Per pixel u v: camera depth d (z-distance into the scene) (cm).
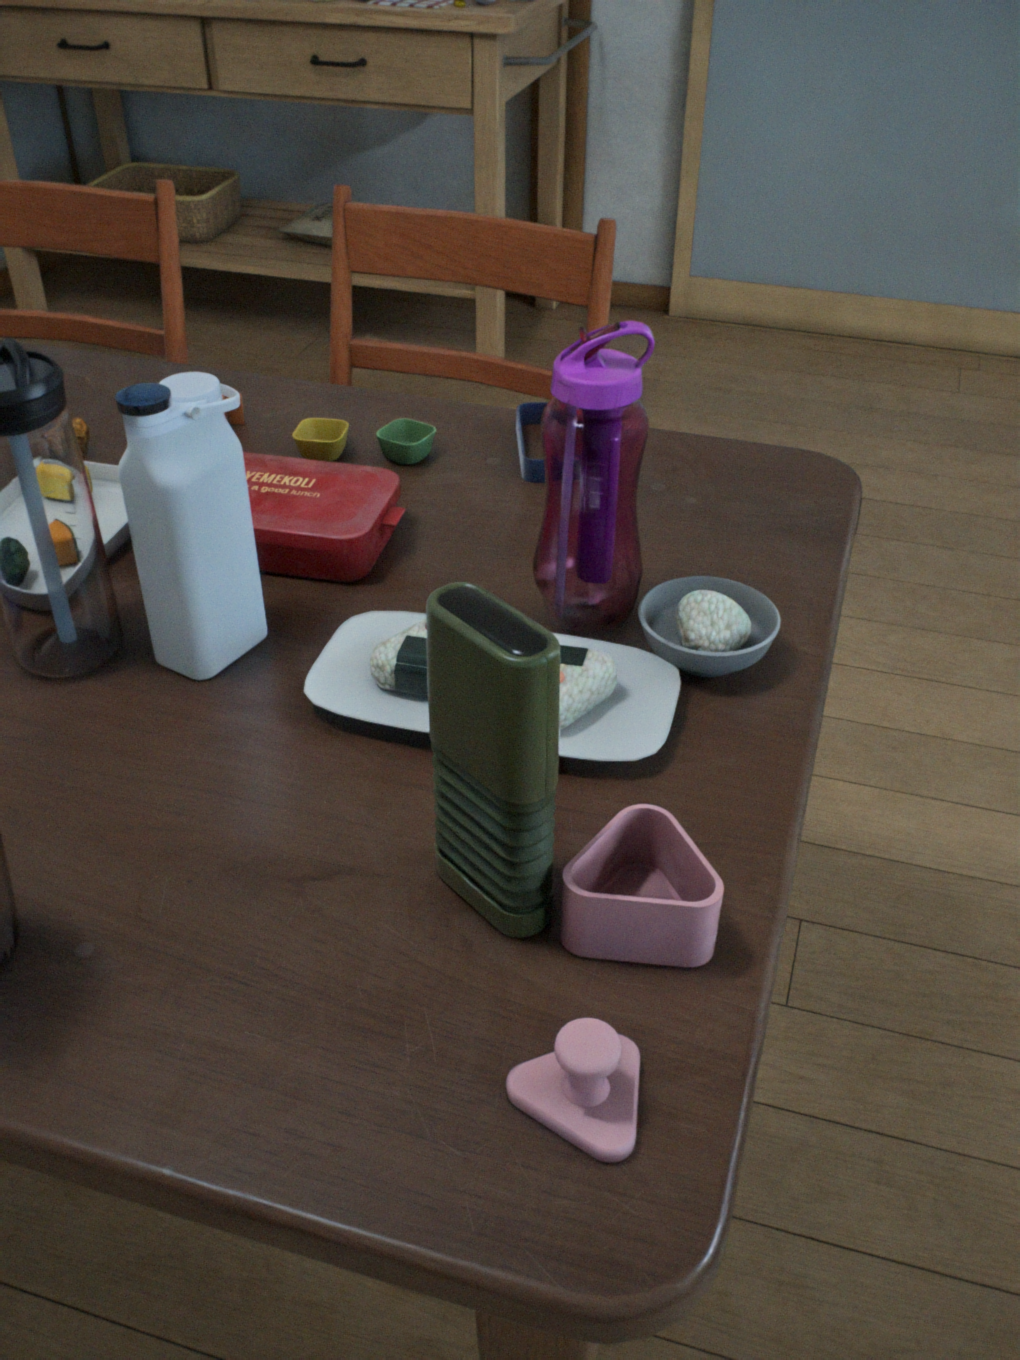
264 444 122.8
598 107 326.1
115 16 286.1
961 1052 156.6
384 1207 60.0
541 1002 69.6
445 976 71.1
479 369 174.8
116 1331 129.0
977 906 176.0
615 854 75.4
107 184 336.4
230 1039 67.6
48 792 83.1
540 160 329.4
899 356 328.0
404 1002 69.6
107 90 353.5
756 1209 140.1
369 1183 61.0
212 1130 63.2
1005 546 252.7
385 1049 67.1
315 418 121.3
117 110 359.1
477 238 166.1
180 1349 127.6
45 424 82.0
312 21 271.2
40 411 81.1
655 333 339.4
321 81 281.0
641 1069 66.2
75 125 372.9
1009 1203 140.5
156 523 85.1
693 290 343.0
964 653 223.7
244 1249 136.2
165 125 364.5
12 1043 67.3
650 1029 68.2
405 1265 58.4
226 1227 61.5
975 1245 136.6
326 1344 128.2
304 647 96.1
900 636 227.8
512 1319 58.3
